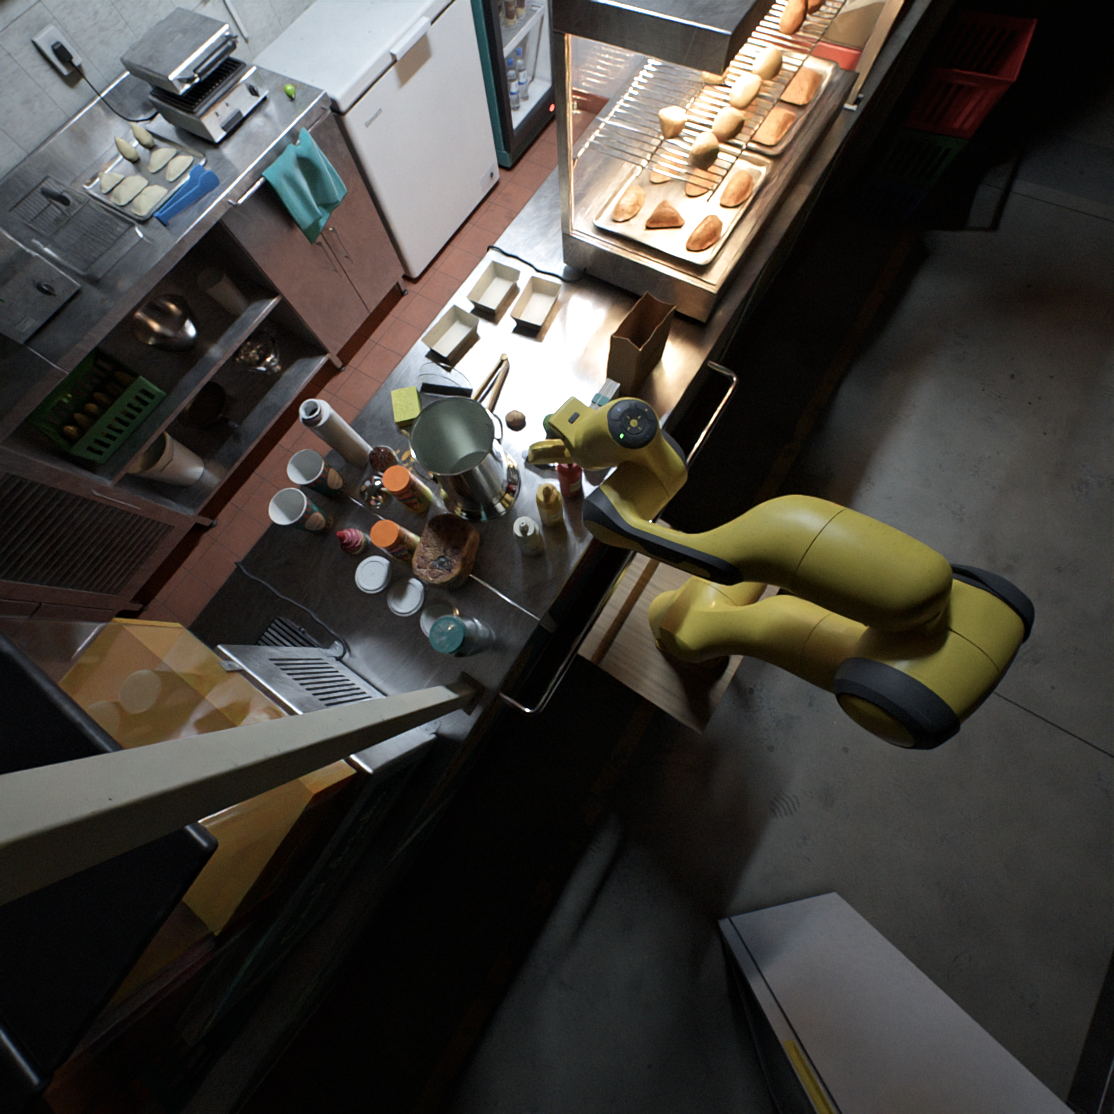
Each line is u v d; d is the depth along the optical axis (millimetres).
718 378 2091
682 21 647
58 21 1362
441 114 2012
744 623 631
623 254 1060
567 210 1036
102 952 343
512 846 1639
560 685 1779
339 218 1848
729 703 1700
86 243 1399
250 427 2093
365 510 1056
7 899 177
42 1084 327
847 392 2007
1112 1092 1308
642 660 1049
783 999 1137
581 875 1592
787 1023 1086
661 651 1050
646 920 1537
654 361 1053
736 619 641
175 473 1923
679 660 1041
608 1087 1424
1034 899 1450
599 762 1688
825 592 420
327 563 1028
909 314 2085
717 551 484
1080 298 2022
